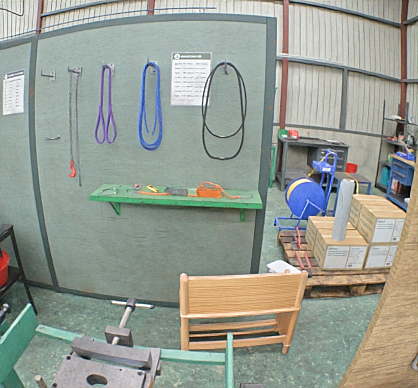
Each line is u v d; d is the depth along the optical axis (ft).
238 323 5.947
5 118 5.465
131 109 5.371
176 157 5.636
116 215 6.080
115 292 6.738
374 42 15.371
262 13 15.382
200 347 5.136
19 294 6.482
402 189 15.177
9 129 5.549
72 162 5.499
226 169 5.668
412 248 1.147
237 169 5.658
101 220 6.136
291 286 4.865
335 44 15.693
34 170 5.834
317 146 15.351
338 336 5.779
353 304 6.854
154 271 6.473
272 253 9.561
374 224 7.247
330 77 16.487
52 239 6.372
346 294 7.209
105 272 6.564
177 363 5.158
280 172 17.992
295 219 11.605
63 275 6.691
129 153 5.647
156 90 5.006
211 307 4.830
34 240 6.422
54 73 5.135
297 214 10.689
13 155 5.746
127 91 5.261
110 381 1.544
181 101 5.288
